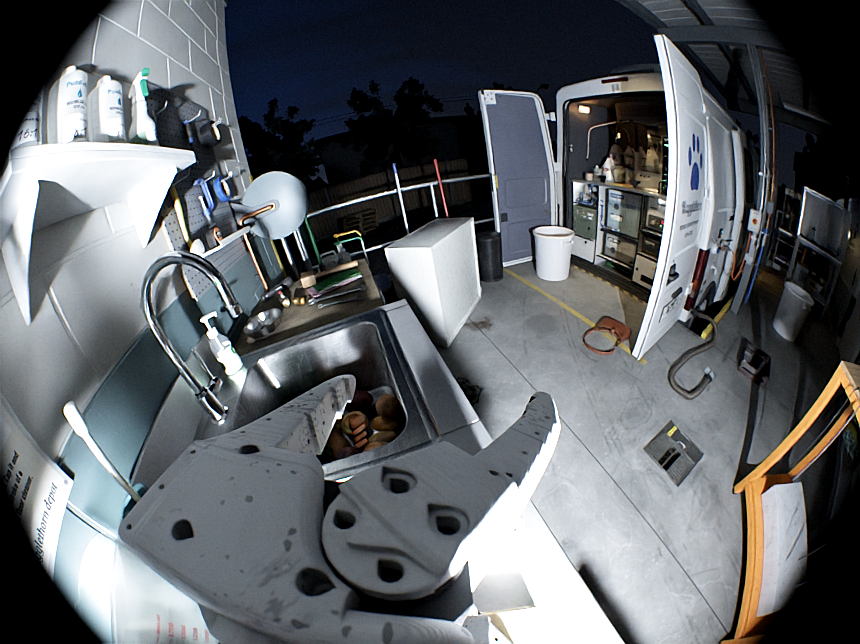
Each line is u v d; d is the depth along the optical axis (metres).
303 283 1.037
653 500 0.742
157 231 0.424
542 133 2.181
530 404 0.081
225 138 0.869
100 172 0.126
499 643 0.116
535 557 0.206
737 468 0.606
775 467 0.433
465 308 2.177
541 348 1.741
